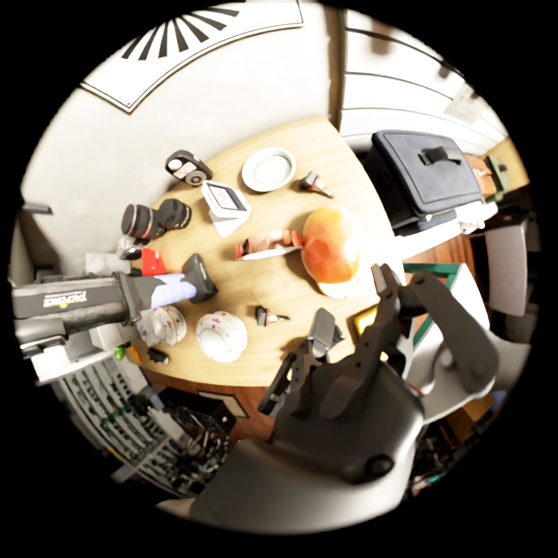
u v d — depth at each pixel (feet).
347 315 0.745
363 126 0.759
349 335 0.743
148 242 1.059
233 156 0.869
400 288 0.203
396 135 0.566
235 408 4.047
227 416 3.821
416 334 0.920
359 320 0.672
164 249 1.033
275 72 0.341
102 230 0.890
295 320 0.811
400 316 0.194
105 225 0.871
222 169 0.889
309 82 0.423
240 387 3.925
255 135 0.828
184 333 0.965
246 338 0.824
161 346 1.123
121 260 1.074
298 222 0.790
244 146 0.848
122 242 0.845
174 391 4.643
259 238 0.528
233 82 0.362
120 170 0.532
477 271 1.923
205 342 0.741
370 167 0.911
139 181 0.748
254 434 3.999
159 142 0.553
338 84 0.417
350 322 0.741
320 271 0.617
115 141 0.317
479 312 0.546
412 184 0.591
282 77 0.381
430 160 0.497
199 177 0.814
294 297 0.808
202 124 0.590
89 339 1.013
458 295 0.679
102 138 0.224
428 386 0.717
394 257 0.672
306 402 0.170
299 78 0.393
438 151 0.401
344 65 0.237
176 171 0.681
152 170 0.737
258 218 0.839
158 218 0.789
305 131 0.747
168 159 0.585
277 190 0.808
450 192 0.486
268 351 0.854
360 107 0.573
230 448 4.575
